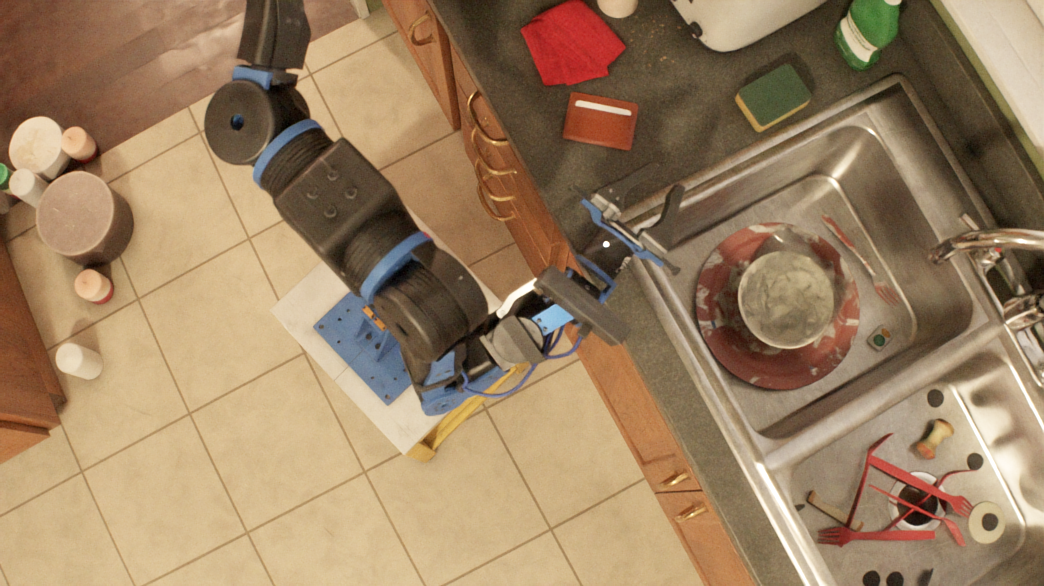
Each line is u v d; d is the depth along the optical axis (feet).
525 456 7.558
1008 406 4.840
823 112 4.875
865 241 5.419
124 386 7.618
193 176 7.918
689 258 5.392
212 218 7.858
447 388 4.376
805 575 4.485
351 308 6.134
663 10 4.975
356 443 7.563
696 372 4.645
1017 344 4.654
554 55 4.888
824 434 4.604
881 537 5.072
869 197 5.232
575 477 7.534
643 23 4.961
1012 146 4.529
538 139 4.847
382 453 7.552
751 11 4.486
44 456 7.511
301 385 7.635
